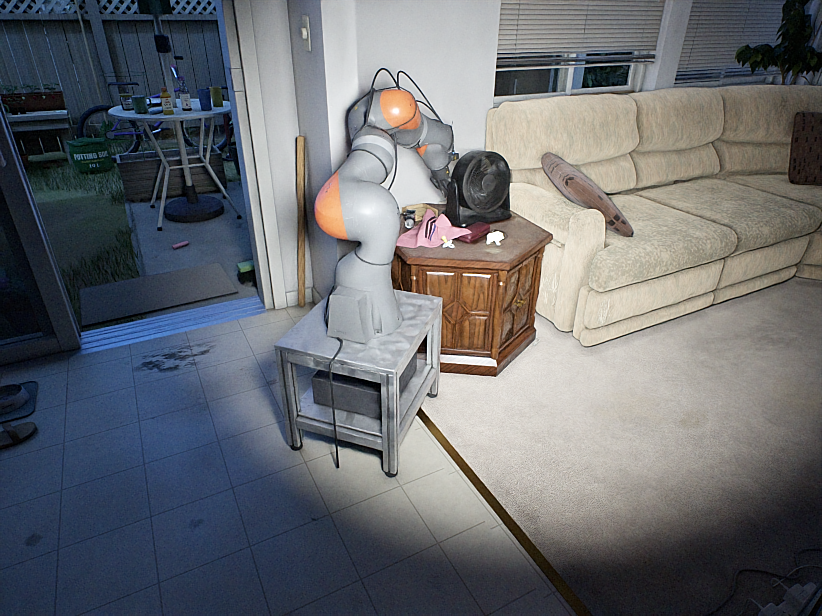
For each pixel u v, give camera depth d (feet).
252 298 8.804
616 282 6.938
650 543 4.846
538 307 8.177
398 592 4.416
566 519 5.065
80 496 5.246
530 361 7.337
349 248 7.248
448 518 5.062
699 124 9.454
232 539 4.840
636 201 8.870
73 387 6.740
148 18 16.254
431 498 5.267
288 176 7.725
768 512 5.159
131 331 7.894
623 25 9.522
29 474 5.486
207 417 6.273
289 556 4.695
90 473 5.505
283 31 6.877
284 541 4.827
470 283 6.507
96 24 15.725
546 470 5.602
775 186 9.730
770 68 11.887
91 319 8.130
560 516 5.095
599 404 6.550
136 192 12.994
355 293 5.064
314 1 5.923
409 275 6.720
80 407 6.407
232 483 5.408
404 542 4.830
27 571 4.547
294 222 8.072
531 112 7.898
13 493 5.271
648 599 4.384
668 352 7.564
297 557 4.688
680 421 6.293
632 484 5.448
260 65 6.922
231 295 8.930
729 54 11.129
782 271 9.143
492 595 4.401
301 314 8.400
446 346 7.012
